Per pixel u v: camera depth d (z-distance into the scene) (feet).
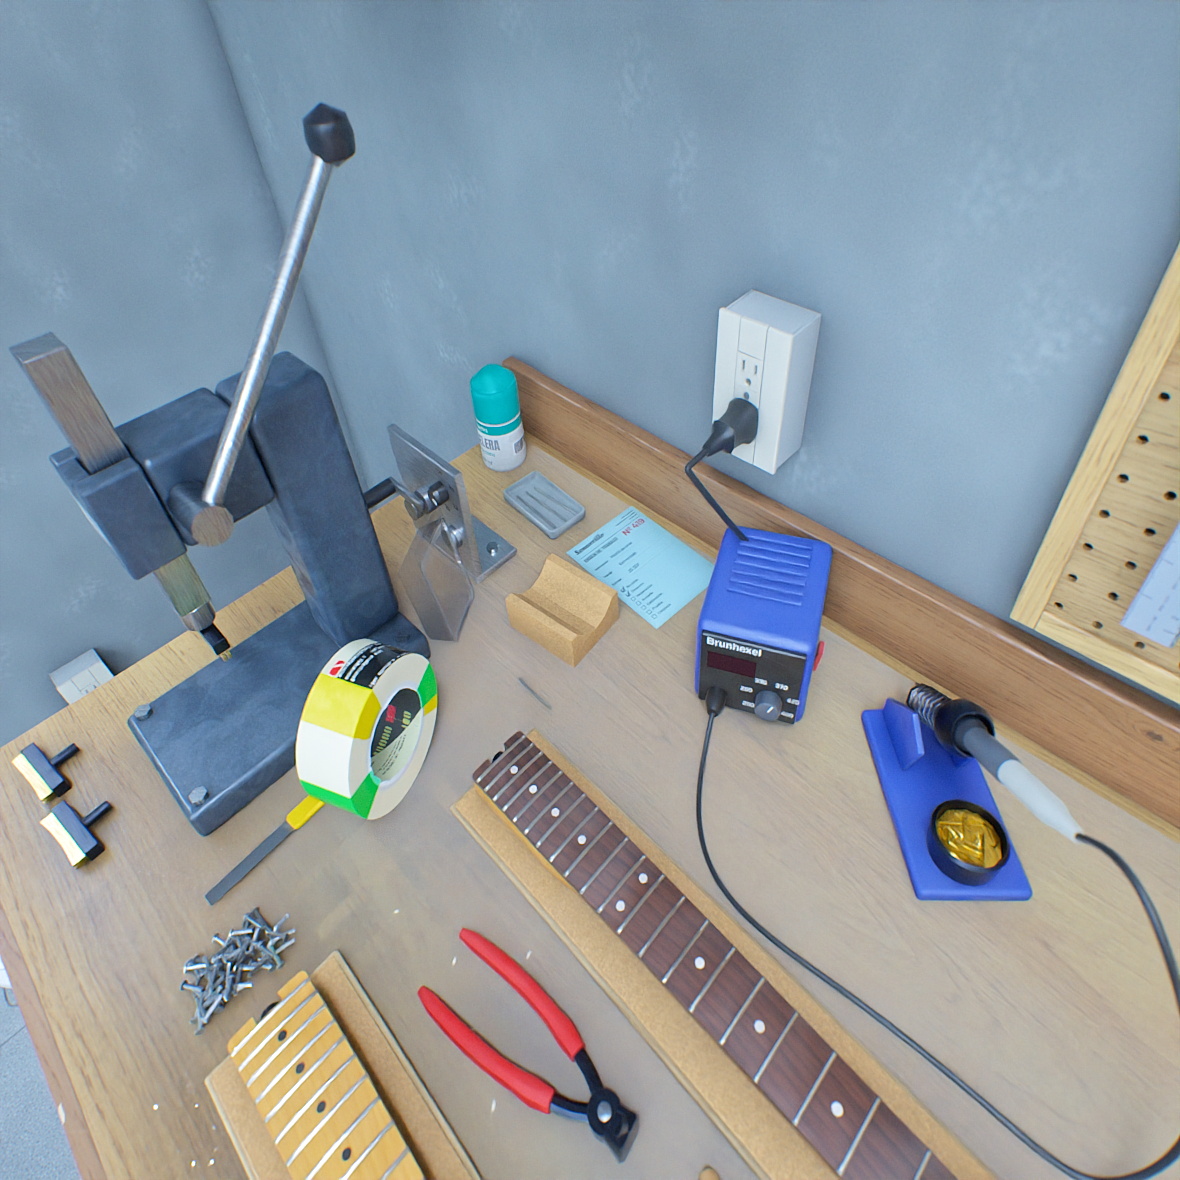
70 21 3.334
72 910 2.018
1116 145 1.419
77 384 1.603
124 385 4.012
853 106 1.705
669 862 1.910
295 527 2.044
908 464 2.023
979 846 1.820
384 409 4.444
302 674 2.334
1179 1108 1.572
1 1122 4.518
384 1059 1.683
